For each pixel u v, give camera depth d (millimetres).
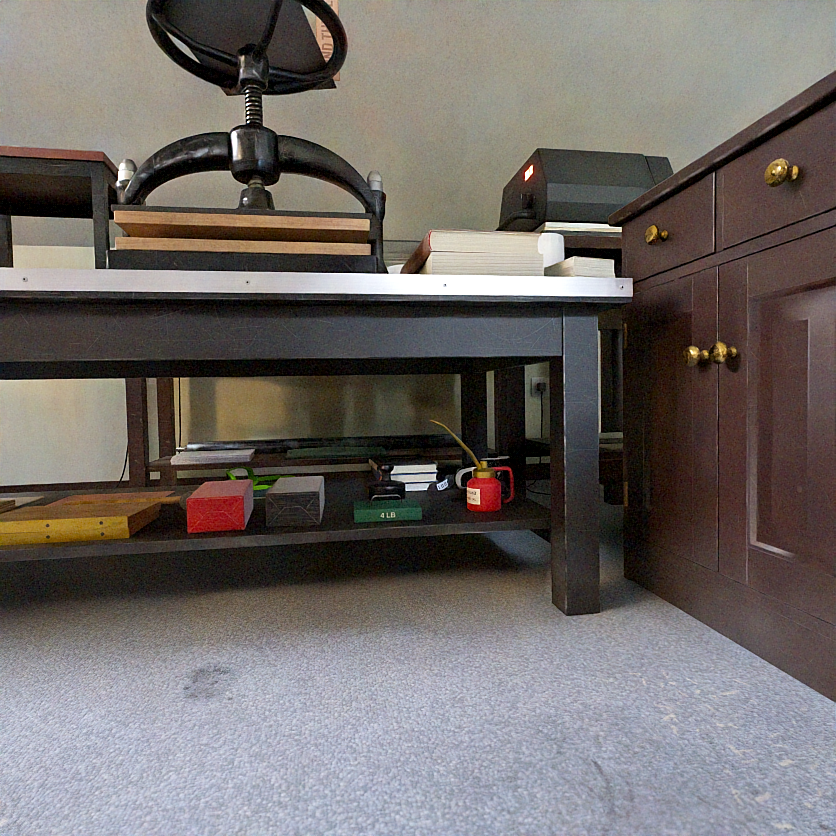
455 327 925
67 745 634
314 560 1336
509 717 672
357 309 897
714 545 888
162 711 700
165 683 769
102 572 1275
